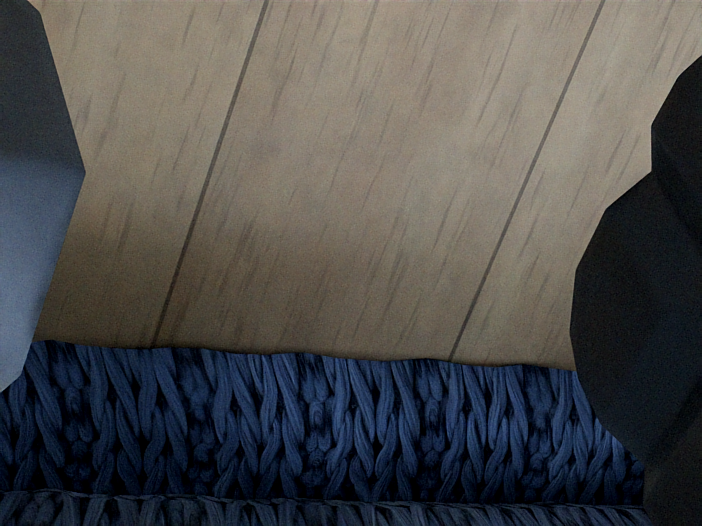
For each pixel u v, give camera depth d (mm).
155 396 198
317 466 204
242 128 191
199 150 191
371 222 202
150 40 183
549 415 214
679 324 73
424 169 200
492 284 211
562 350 220
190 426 198
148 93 186
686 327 73
